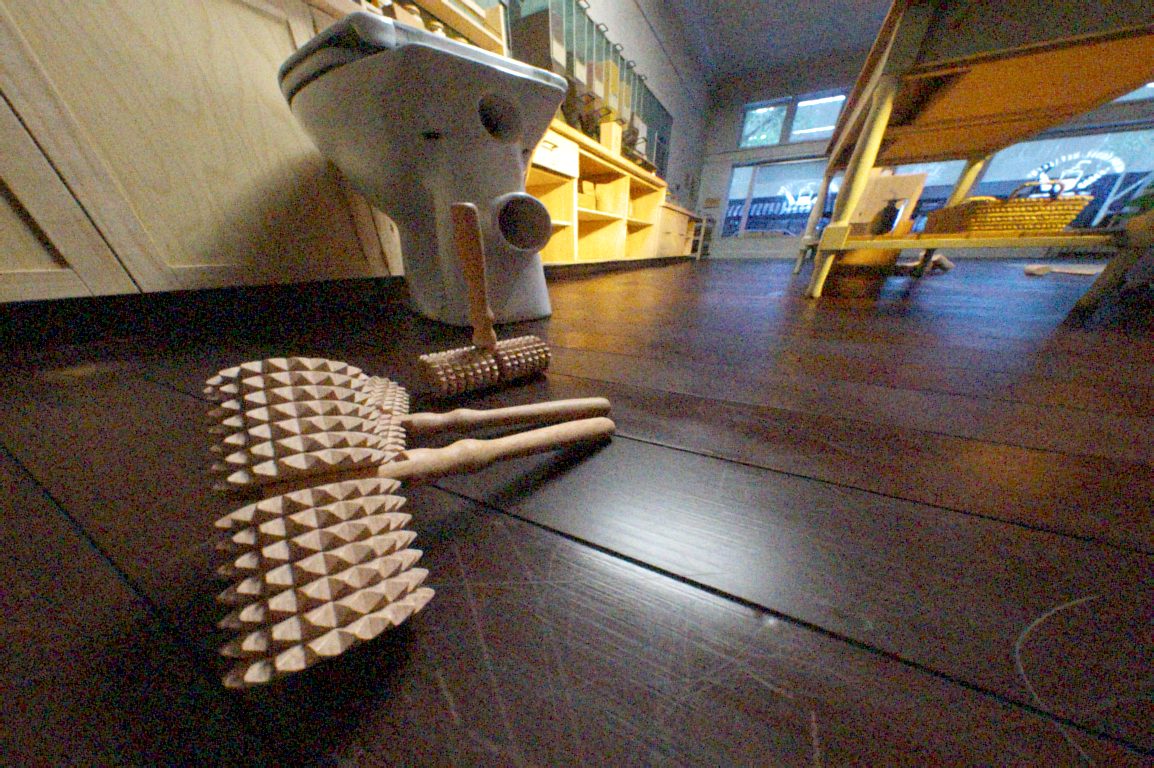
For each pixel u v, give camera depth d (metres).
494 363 0.392
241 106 0.751
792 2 3.773
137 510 0.223
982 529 0.200
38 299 0.596
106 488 0.245
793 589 0.166
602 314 0.895
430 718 0.122
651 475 0.252
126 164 0.643
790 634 0.147
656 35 3.385
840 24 4.154
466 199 0.642
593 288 1.524
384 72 0.512
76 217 0.608
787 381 0.427
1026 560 0.180
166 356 0.566
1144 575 0.171
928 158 1.698
